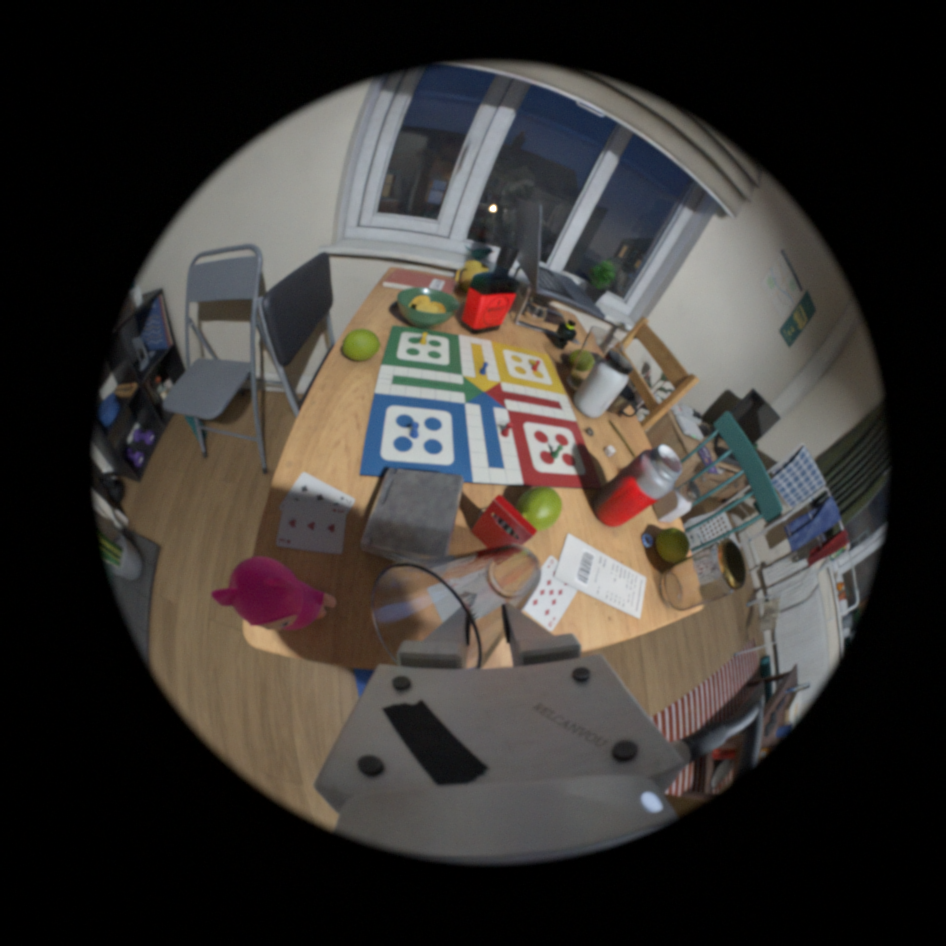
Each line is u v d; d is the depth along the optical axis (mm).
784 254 581
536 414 538
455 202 767
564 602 340
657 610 372
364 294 928
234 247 450
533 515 345
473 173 658
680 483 1507
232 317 813
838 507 874
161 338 619
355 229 778
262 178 375
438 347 568
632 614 354
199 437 800
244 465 947
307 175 452
